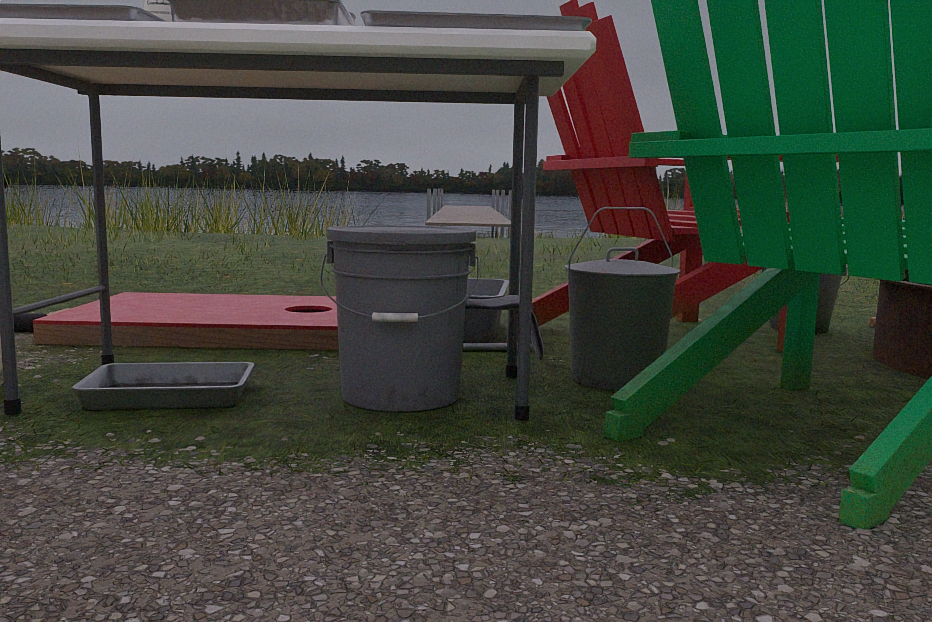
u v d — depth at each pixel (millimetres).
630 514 1131
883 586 937
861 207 1274
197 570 941
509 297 1762
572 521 1103
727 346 1620
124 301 2575
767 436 1510
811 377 2008
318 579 925
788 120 1313
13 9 1365
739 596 907
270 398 1703
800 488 1245
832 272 1366
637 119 2093
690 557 1001
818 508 1162
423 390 1617
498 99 1890
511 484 1236
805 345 1868
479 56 1382
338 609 861
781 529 1091
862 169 1246
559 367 2058
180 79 1775
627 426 1465
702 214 1532
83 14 1365
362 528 1066
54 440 1399
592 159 2307
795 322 1851
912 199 1200
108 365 1766
